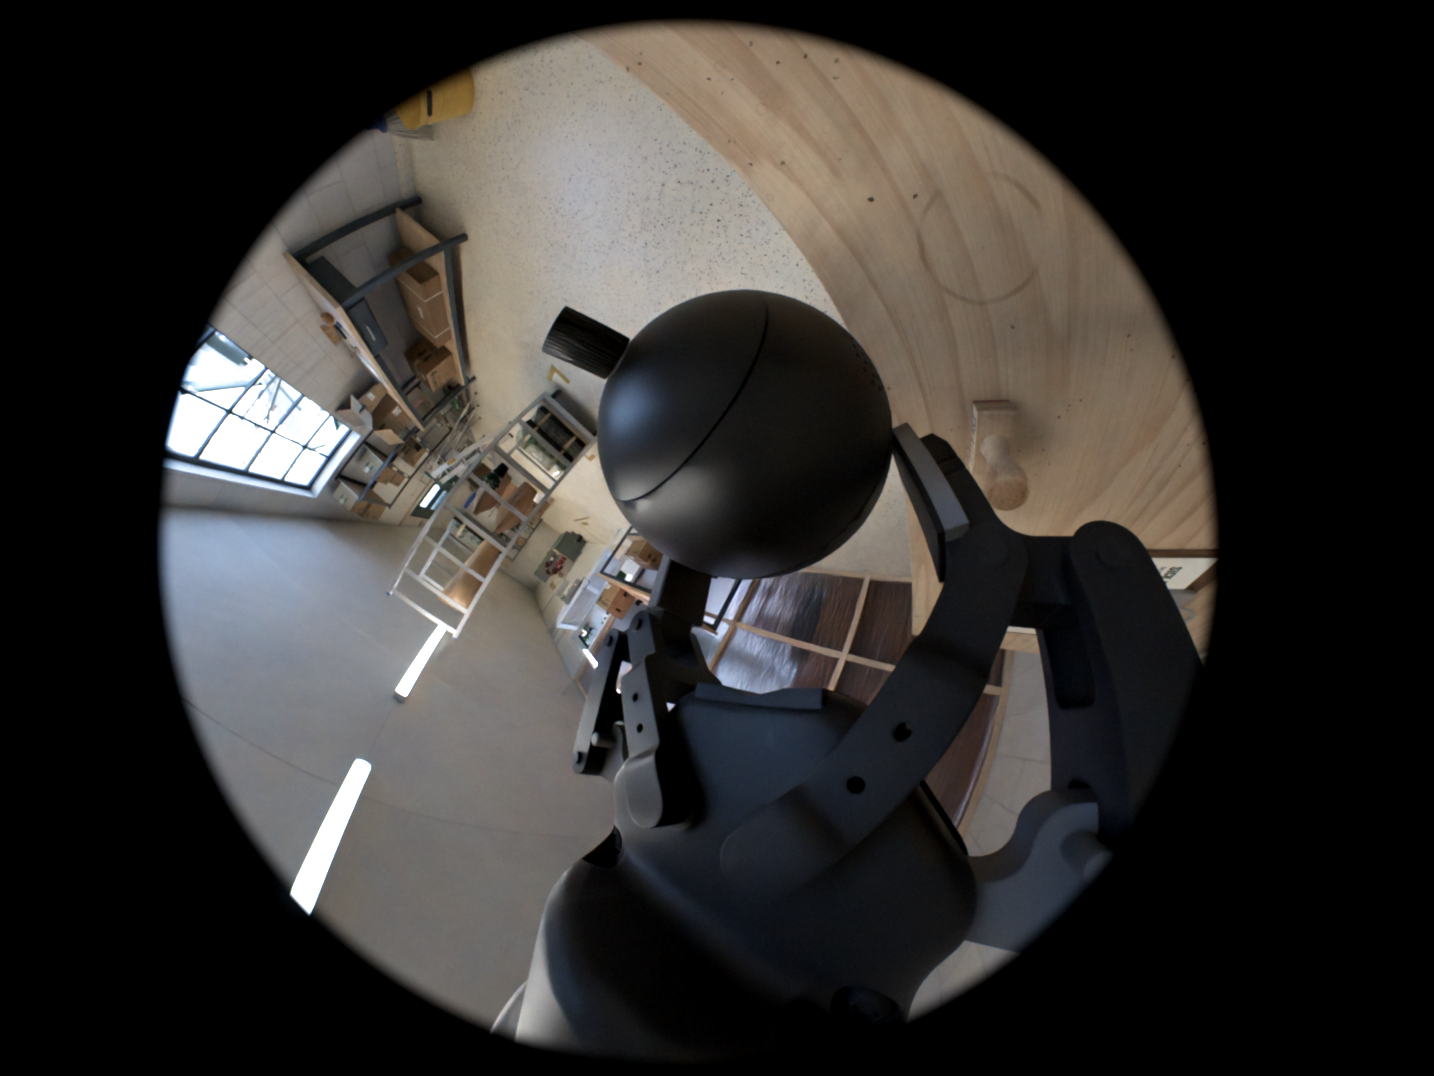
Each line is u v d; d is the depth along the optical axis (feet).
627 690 0.211
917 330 0.287
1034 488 0.310
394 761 1.710
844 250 0.239
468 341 4.845
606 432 0.186
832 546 0.193
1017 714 1.557
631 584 8.759
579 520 17.458
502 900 0.956
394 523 10.149
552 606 20.086
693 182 1.114
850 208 0.167
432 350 4.282
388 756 1.690
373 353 2.149
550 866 1.834
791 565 0.203
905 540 4.094
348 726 1.455
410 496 10.559
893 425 0.493
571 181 1.171
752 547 0.178
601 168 1.030
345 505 4.442
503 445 11.845
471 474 4.257
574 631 14.342
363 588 4.245
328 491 3.932
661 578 0.314
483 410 8.935
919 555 0.779
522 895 1.157
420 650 4.674
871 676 4.479
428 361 4.301
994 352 0.211
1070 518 0.258
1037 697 1.240
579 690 10.420
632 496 0.192
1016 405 0.242
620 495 0.207
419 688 3.550
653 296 2.626
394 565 6.963
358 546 5.342
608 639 0.312
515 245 2.088
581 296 2.910
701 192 1.202
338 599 3.038
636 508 0.199
